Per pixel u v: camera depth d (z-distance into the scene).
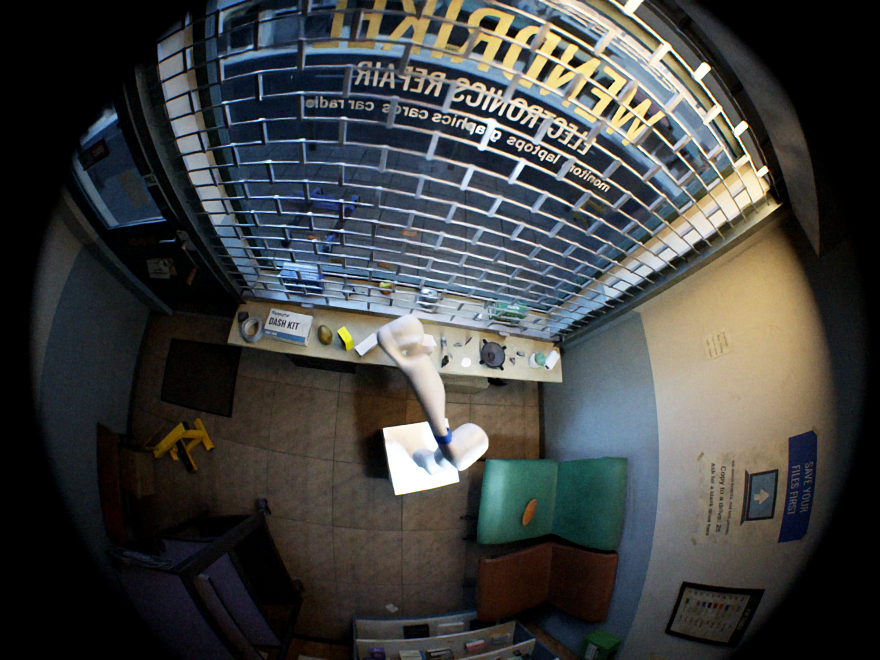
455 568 1.406
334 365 1.476
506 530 1.153
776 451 0.349
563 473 1.326
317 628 0.917
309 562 1.146
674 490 0.779
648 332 1.121
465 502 1.603
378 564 1.284
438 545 1.444
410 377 0.573
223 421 1.270
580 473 1.218
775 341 0.435
